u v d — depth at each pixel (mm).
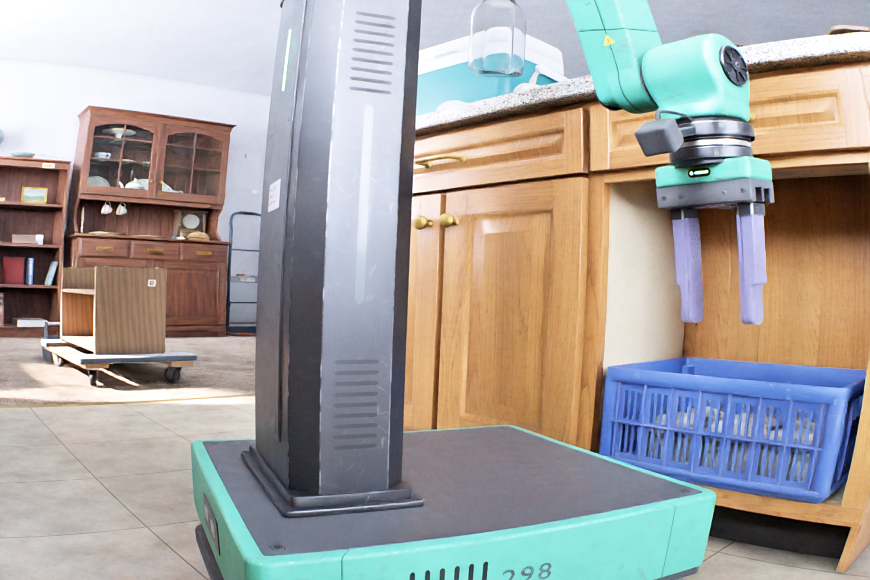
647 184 1172
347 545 459
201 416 1874
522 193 1163
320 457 535
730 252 1218
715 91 445
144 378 2558
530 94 1121
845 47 712
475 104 1220
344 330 541
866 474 725
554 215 1110
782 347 1134
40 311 4291
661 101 484
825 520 757
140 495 1103
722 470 882
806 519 779
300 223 542
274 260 596
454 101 1386
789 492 795
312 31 543
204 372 2842
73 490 1079
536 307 1139
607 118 1031
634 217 1144
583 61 4381
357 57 540
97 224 4547
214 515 563
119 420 1731
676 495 585
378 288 552
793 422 810
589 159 1083
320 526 498
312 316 537
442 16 3682
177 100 4918
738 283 1204
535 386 1136
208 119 5104
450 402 1280
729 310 1216
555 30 3828
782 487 804
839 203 1055
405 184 570
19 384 2170
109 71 4525
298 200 543
